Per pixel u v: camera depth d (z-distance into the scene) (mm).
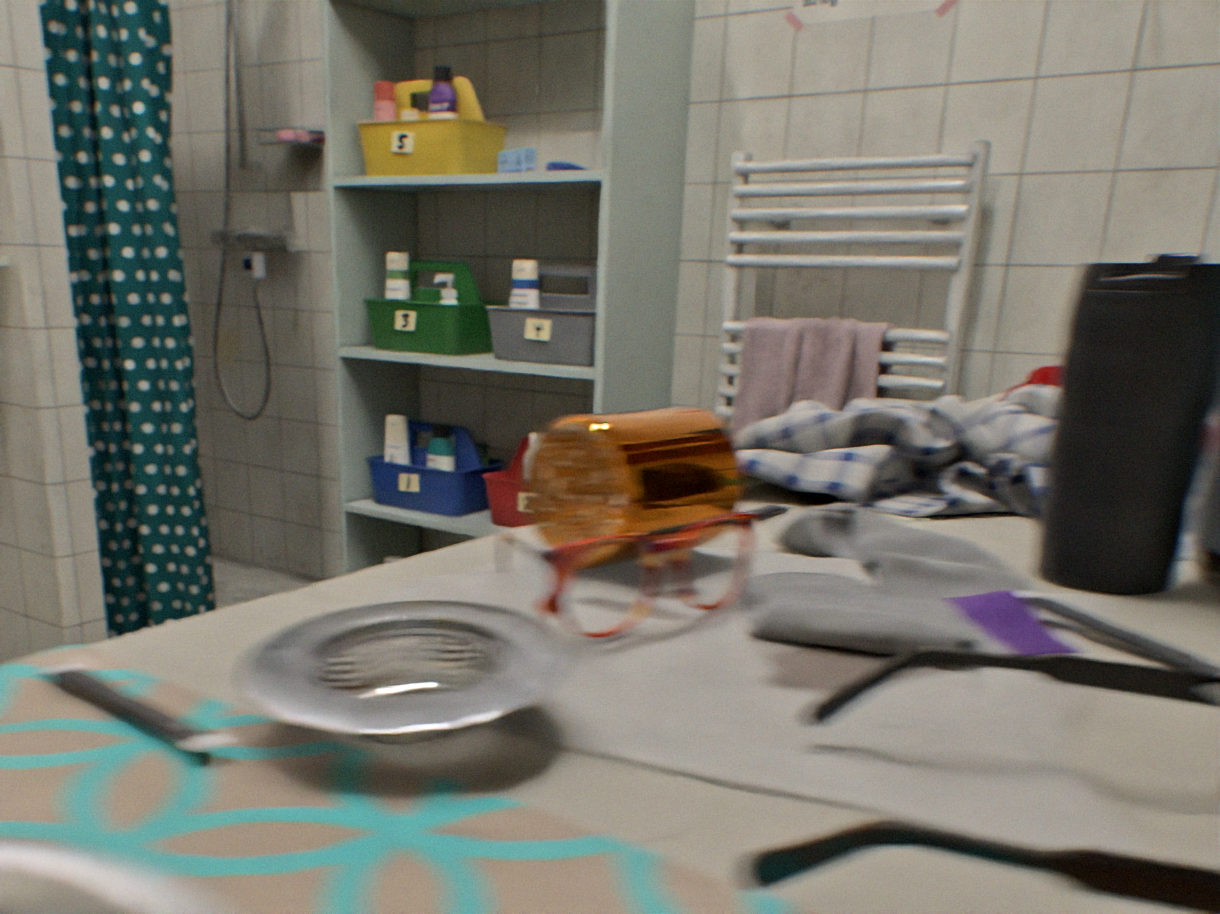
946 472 859
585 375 2376
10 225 2213
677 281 2512
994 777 380
